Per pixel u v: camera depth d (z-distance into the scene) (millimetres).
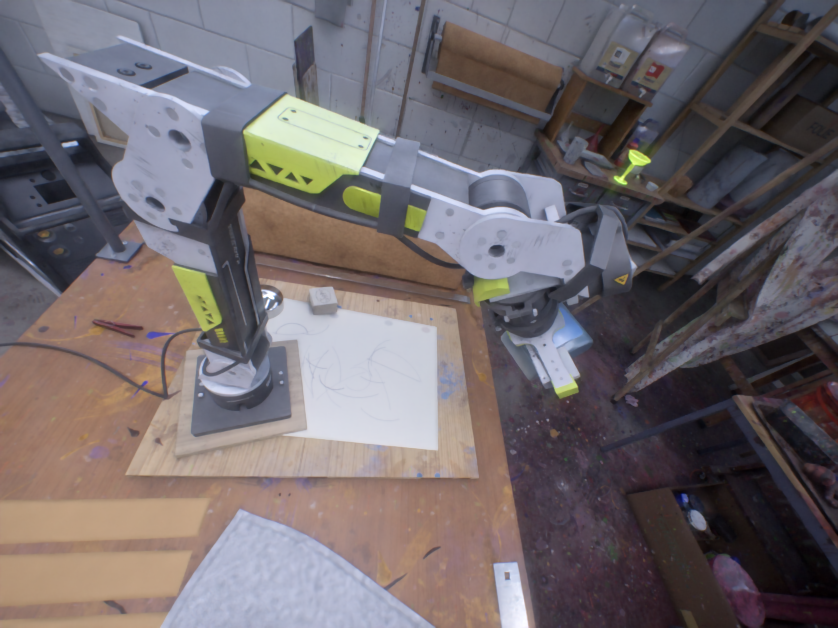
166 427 478
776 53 1881
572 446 1676
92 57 170
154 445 460
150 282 628
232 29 1753
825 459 992
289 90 1989
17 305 1313
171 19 1719
